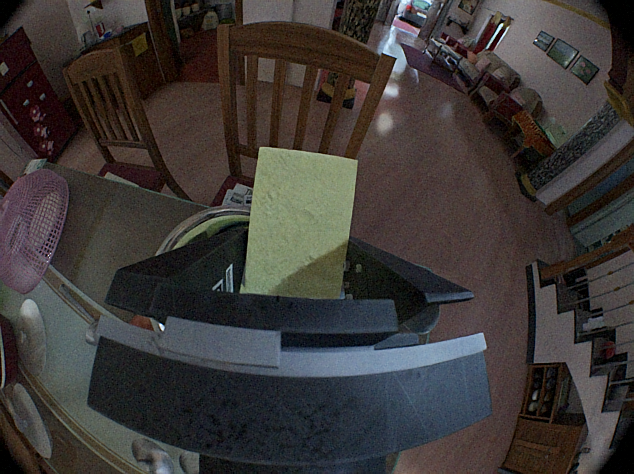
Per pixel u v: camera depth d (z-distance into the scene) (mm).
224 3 2310
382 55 323
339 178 124
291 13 1046
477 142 2018
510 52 2117
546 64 1323
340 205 125
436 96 2314
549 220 1813
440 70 3019
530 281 1285
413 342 59
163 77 1635
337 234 127
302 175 120
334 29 1729
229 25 320
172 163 1284
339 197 125
